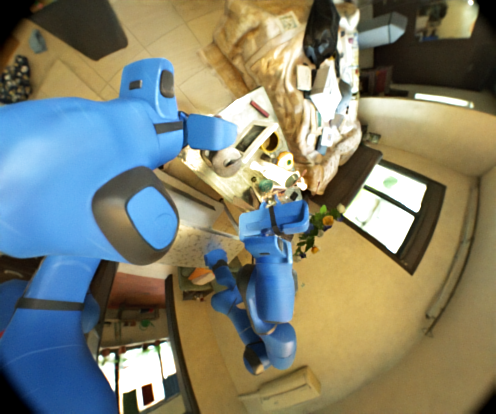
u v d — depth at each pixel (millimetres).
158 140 80
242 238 300
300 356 736
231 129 155
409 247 711
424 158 852
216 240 676
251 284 254
